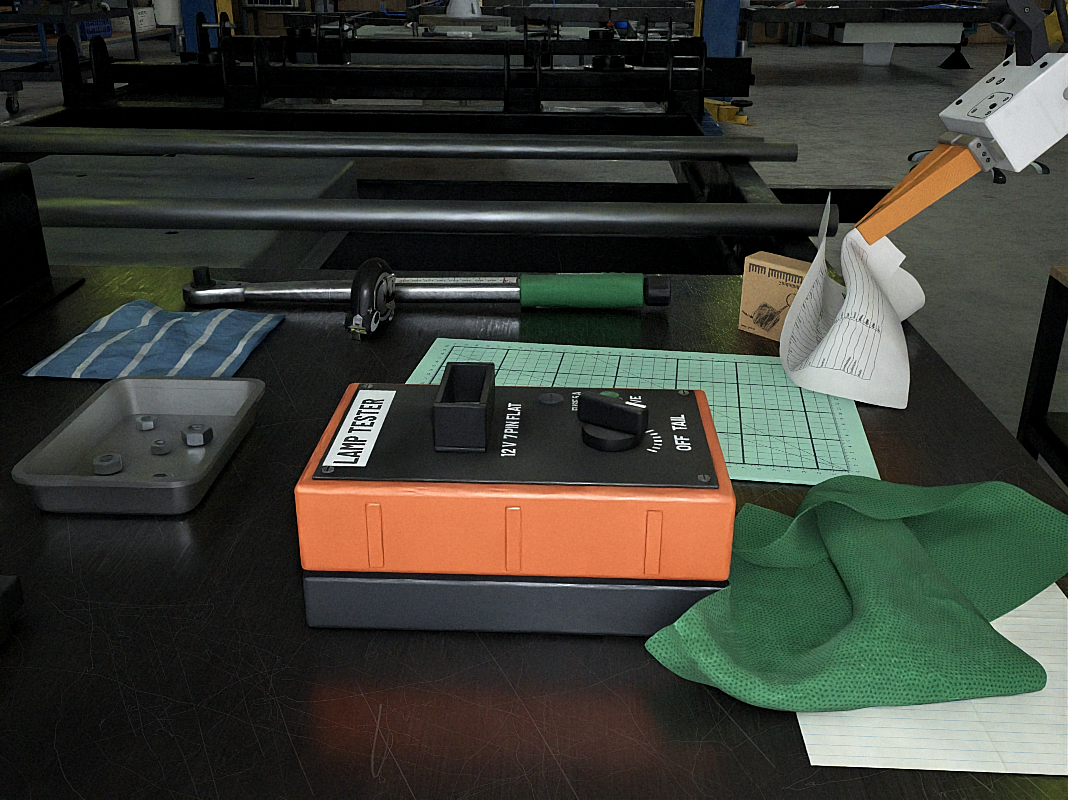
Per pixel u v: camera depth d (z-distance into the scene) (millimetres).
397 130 2455
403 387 635
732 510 517
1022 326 2804
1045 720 493
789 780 457
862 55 10469
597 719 492
